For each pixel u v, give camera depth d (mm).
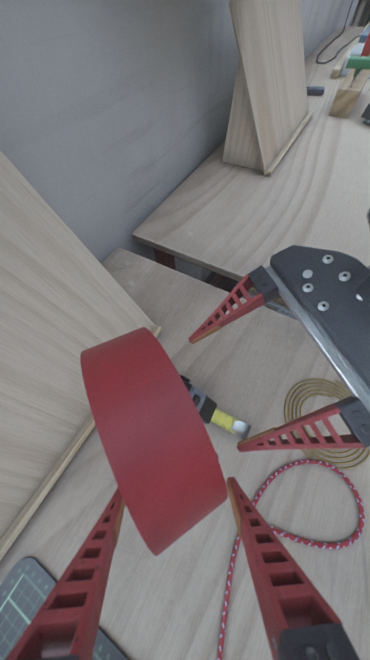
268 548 97
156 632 221
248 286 176
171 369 130
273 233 504
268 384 337
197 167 700
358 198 555
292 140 689
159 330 376
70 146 345
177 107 513
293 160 659
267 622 82
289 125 690
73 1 277
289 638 71
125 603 232
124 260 482
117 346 149
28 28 253
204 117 621
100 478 287
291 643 70
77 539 258
